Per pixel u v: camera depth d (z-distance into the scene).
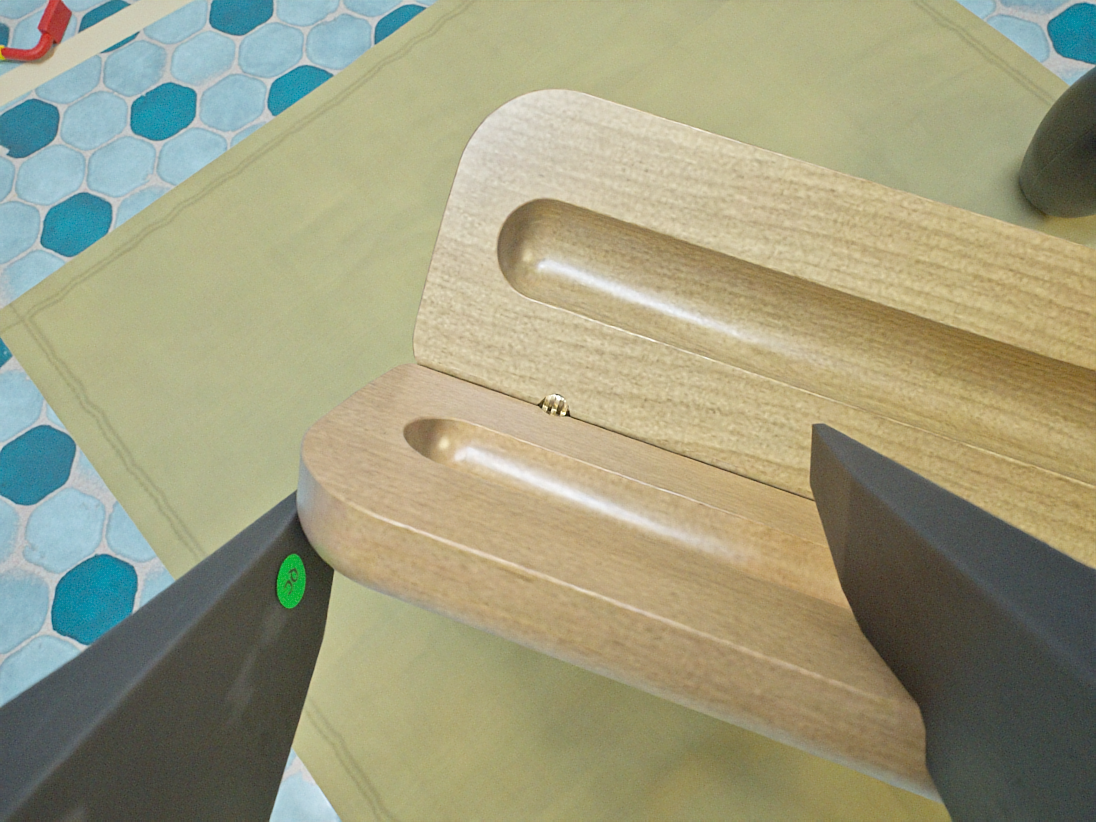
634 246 0.131
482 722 0.237
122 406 0.282
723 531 0.114
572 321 0.129
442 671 0.243
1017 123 0.288
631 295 0.134
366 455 0.097
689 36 0.313
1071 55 0.296
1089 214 0.254
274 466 0.270
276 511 0.098
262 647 0.088
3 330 0.296
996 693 0.066
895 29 0.306
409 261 0.291
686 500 0.114
